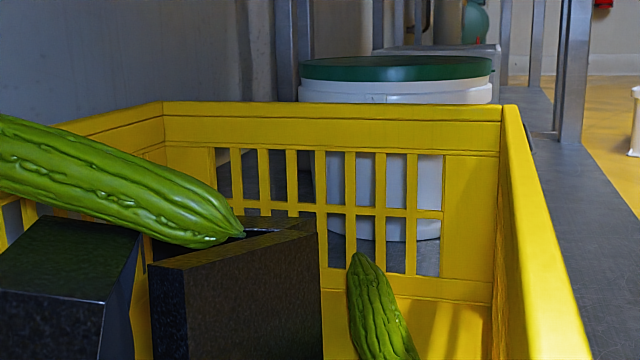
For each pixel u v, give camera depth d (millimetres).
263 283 308
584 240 644
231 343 290
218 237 283
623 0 4986
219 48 1164
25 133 274
